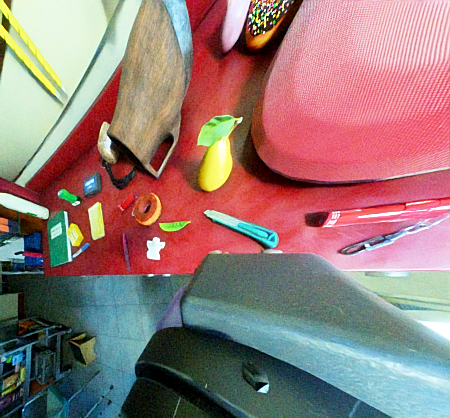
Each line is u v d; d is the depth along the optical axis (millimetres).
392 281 675
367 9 159
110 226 464
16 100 398
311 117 171
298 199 218
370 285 697
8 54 335
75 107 415
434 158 150
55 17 294
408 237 179
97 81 368
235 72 266
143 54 228
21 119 436
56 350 2109
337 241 200
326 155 171
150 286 1378
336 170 173
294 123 180
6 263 2929
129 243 416
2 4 271
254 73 251
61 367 2468
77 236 538
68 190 614
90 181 492
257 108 213
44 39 313
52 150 541
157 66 231
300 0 218
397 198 182
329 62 166
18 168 610
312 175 186
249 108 252
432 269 175
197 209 300
